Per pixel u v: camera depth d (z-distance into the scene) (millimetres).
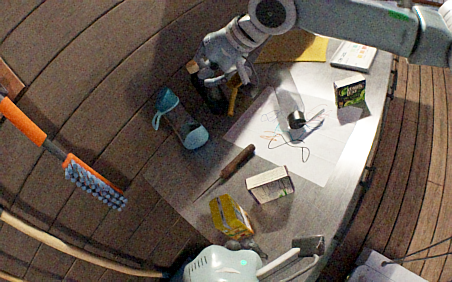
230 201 353
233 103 655
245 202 455
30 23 291
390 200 990
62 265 508
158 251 832
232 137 602
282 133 529
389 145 1190
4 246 335
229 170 510
